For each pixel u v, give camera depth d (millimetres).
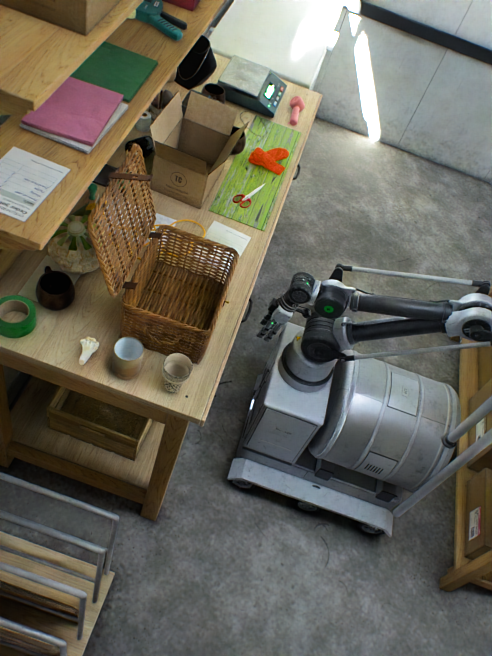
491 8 3587
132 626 2080
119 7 1245
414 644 2275
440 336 3321
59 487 2309
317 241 3556
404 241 3758
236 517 2408
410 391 2123
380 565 2432
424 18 3722
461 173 4413
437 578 2458
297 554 2376
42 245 1260
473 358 3095
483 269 3780
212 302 1864
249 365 2882
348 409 2061
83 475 2197
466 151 4291
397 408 2079
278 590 2274
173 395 1639
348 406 2062
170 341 1604
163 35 1891
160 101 2343
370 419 2067
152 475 2007
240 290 1936
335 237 3618
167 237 2000
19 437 2207
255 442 2254
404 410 2081
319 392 2126
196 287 1891
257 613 2206
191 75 2546
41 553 2105
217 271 1887
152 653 2045
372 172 4138
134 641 2054
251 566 2304
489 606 2439
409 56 3912
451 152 4327
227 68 2598
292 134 2553
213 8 2086
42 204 1320
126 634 2061
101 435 2181
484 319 1711
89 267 1752
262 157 2333
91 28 1157
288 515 2467
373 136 4393
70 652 1946
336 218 3732
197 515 2374
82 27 1132
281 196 2283
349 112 4304
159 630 2093
